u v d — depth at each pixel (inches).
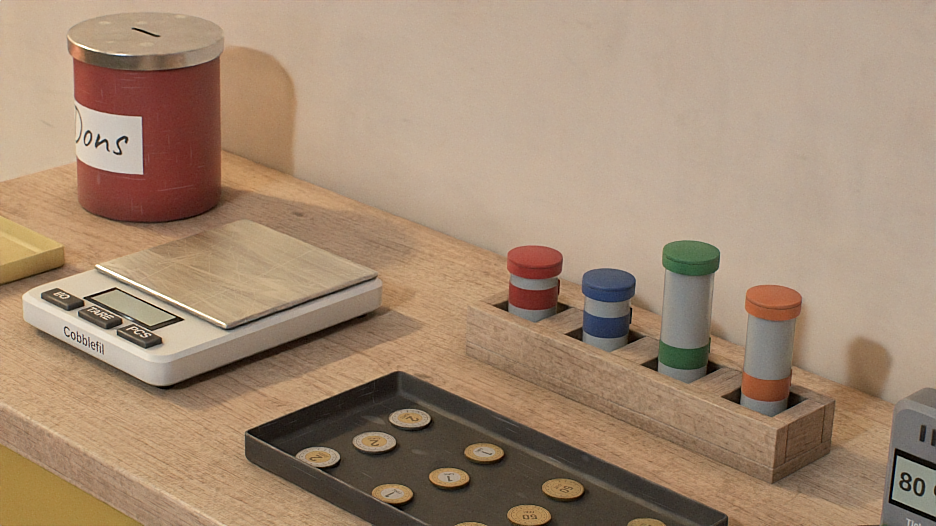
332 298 55.78
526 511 46.95
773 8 53.11
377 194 65.17
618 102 57.45
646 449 50.49
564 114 58.93
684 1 55.01
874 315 53.33
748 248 55.60
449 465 49.14
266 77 67.43
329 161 66.34
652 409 51.04
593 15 57.29
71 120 75.49
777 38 53.26
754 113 54.35
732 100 54.73
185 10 69.43
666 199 57.13
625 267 58.79
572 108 58.67
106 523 50.75
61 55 74.92
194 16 69.18
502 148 60.94
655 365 52.08
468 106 61.47
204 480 48.31
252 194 65.74
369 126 64.64
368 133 64.75
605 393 52.00
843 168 52.86
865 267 53.15
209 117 63.12
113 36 62.60
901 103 51.20
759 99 54.13
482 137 61.39
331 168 66.36
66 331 54.20
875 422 52.27
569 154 59.18
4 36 77.09
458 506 47.32
